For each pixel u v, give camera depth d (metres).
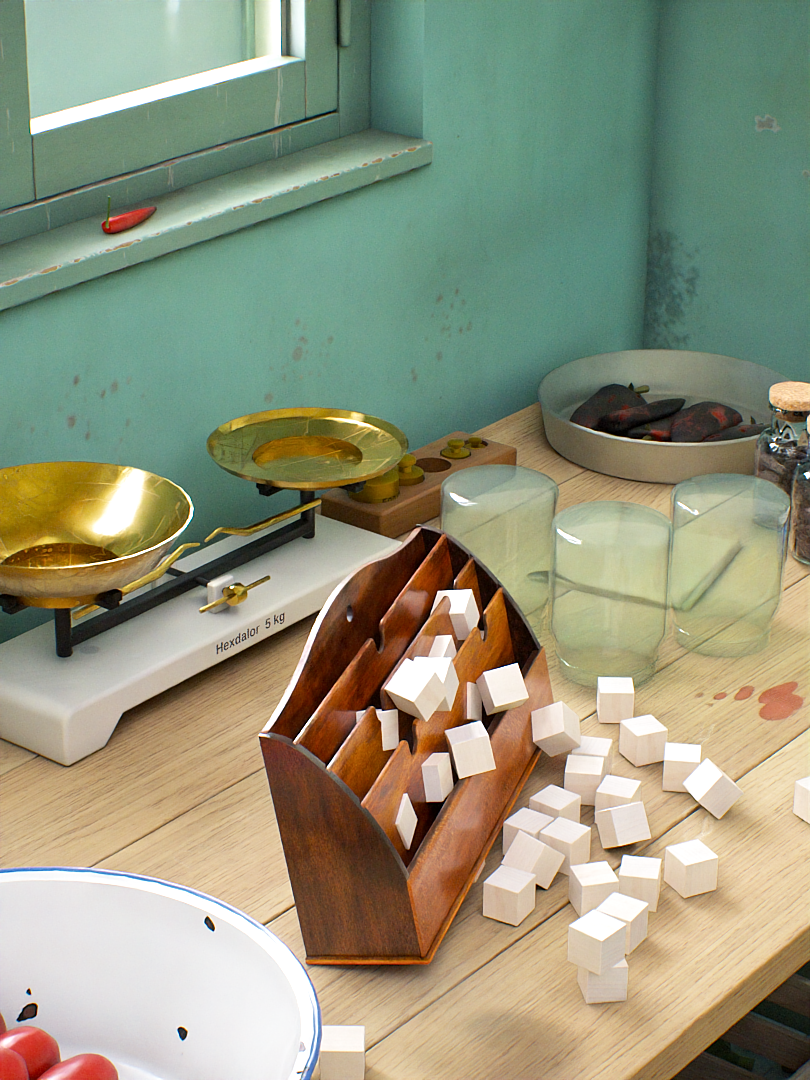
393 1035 1.545
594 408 2.456
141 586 1.924
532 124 2.449
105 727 1.862
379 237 2.304
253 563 2.061
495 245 2.453
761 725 1.912
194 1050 1.488
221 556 2.022
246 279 2.171
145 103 2.105
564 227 2.540
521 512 2.275
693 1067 2.449
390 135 2.323
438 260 2.385
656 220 2.661
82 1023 1.522
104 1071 1.449
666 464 2.321
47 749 1.848
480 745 1.683
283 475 2.032
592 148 2.543
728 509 2.285
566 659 2.009
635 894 1.671
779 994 2.352
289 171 2.212
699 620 2.076
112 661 1.898
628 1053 1.530
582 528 2.221
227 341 2.172
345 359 2.311
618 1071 1.514
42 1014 1.524
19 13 1.966
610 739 1.836
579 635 2.049
